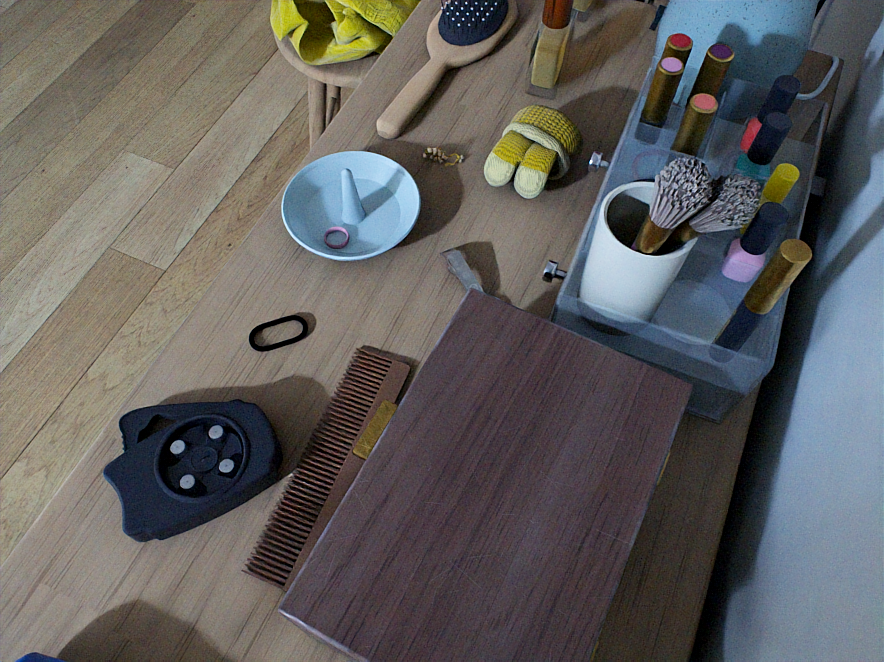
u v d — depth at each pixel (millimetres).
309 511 481
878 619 291
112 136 1731
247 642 444
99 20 1939
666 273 426
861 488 353
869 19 788
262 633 446
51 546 471
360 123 664
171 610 452
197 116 1768
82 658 438
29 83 1816
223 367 537
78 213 1614
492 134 660
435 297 571
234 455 489
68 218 1606
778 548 430
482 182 631
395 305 567
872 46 720
